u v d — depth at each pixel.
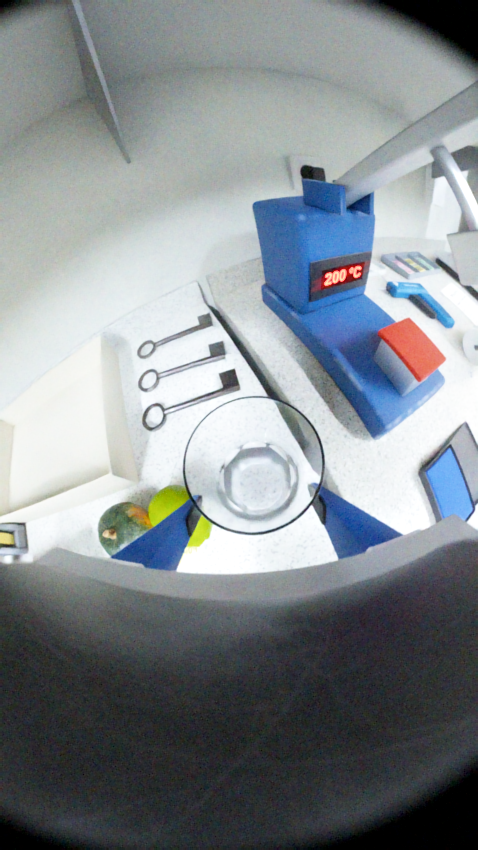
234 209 0.259
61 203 0.170
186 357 0.346
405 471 0.174
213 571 0.202
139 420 0.319
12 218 0.146
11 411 0.402
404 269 0.288
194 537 0.185
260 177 0.206
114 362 0.371
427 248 0.297
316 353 0.256
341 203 0.106
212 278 0.360
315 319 0.249
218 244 0.315
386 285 0.277
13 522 0.288
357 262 0.185
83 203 0.186
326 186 0.102
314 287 0.212
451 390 0.175
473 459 0.123
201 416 0.291
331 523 0.085
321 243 0.163
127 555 0.075
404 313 0.253
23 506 0.319
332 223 0.141
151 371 0.347
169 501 0.196
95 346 0.370
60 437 0.357
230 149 0.156
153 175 0.182
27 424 0.417
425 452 0.170
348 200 0.110
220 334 0.346
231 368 0.310
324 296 0.227
